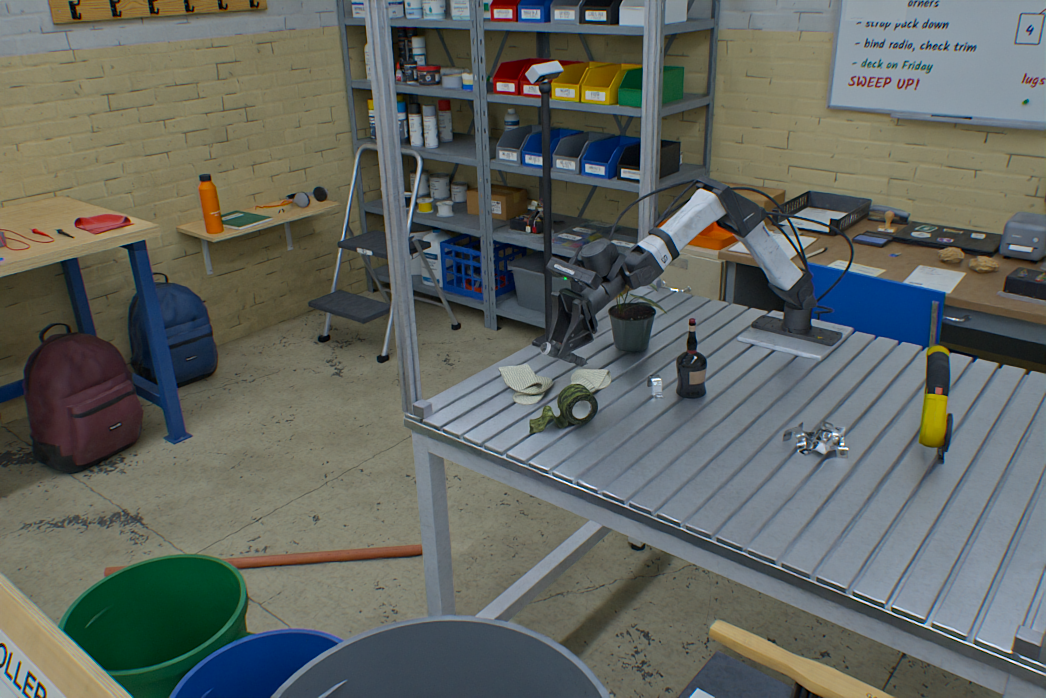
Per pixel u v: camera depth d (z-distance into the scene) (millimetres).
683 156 3859
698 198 1806
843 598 1251
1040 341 2488
